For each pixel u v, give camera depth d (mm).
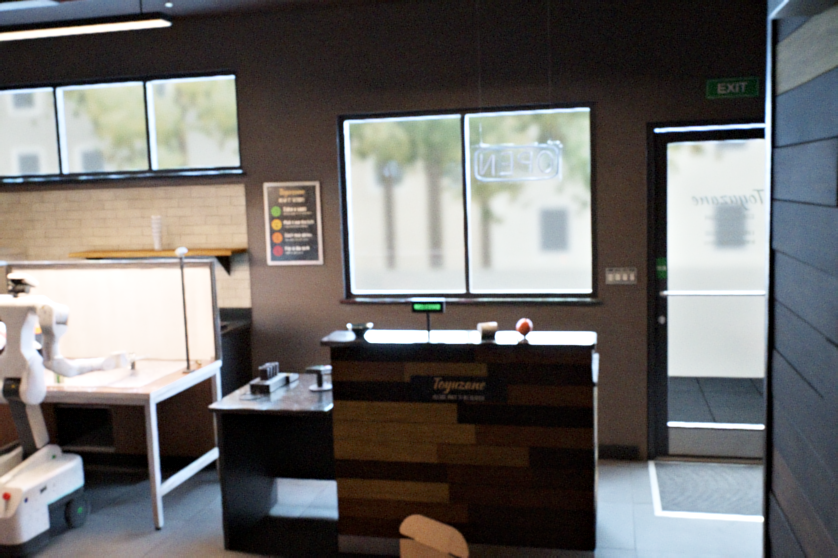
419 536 3507
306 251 5694
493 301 5436
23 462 4423
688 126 5085
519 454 3868
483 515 3942
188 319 5211
